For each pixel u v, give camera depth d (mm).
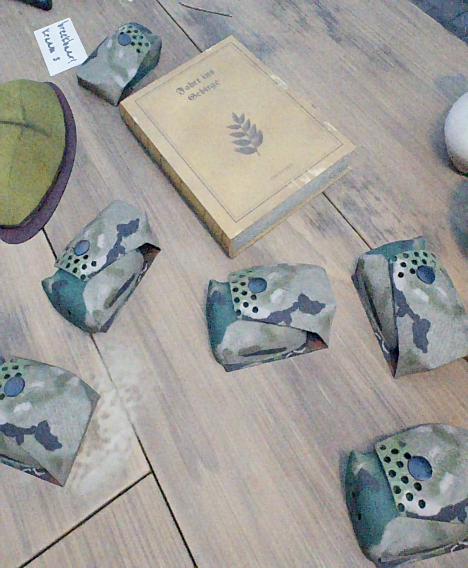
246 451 366
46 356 416
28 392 362
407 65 551
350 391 381
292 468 358
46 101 533
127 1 653
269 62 572
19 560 344
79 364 410
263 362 397
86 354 414
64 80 586
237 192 449
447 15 2052
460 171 474
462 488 310
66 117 552
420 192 466
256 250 450
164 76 533
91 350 416
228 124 491
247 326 381
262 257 446
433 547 315
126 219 438
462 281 418
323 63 564
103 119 549
